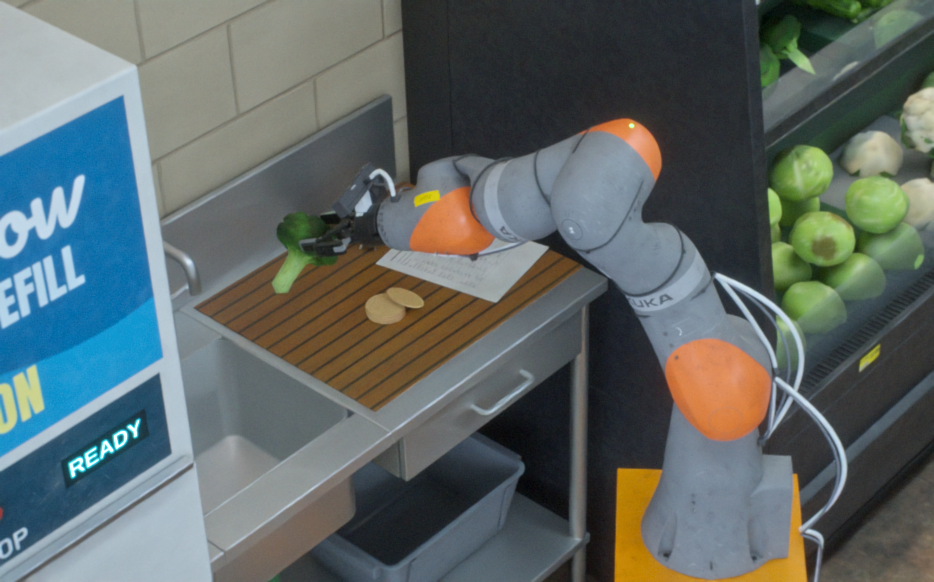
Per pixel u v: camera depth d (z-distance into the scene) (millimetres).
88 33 3300
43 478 2587
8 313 2424
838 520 4253
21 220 2380
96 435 2635
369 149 3969
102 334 2567
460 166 3188
